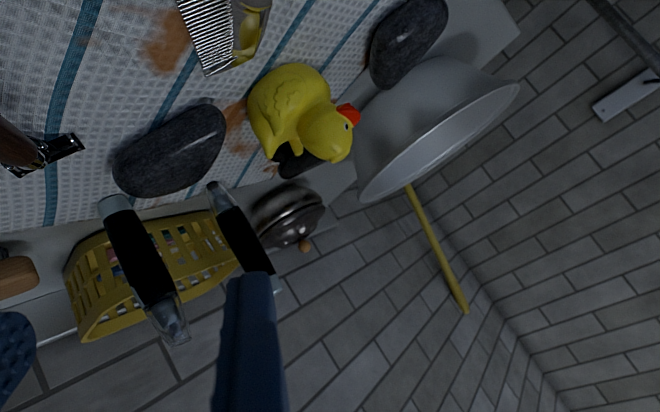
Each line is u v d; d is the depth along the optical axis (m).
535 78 0.912
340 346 0.614
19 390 0.332
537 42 0.894
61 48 0.159
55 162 0.217
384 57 0.286
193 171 0.260
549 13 0.867
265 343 0.069
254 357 0.065
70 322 0.374
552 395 1.010
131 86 0.201
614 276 0.897
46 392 0.343
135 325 0.427
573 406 1.017
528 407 0.892
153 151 0.230
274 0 0.205
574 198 0.915
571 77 0.867
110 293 0.297
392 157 0.370
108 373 0.384
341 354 0.606
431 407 0.672
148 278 0.260
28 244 0.278
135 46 0.180
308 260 0.681
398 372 0.668
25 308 0.356
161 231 0.375
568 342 0.991
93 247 0.312
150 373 0.409
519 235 1.013
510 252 1.037
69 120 0.196
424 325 0.803
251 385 0.060
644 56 0.704
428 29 0.274
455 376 0.772
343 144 0.262
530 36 0.900
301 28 0.239
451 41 0.399
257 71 0.253
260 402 0.057
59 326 0.366
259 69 0.252
